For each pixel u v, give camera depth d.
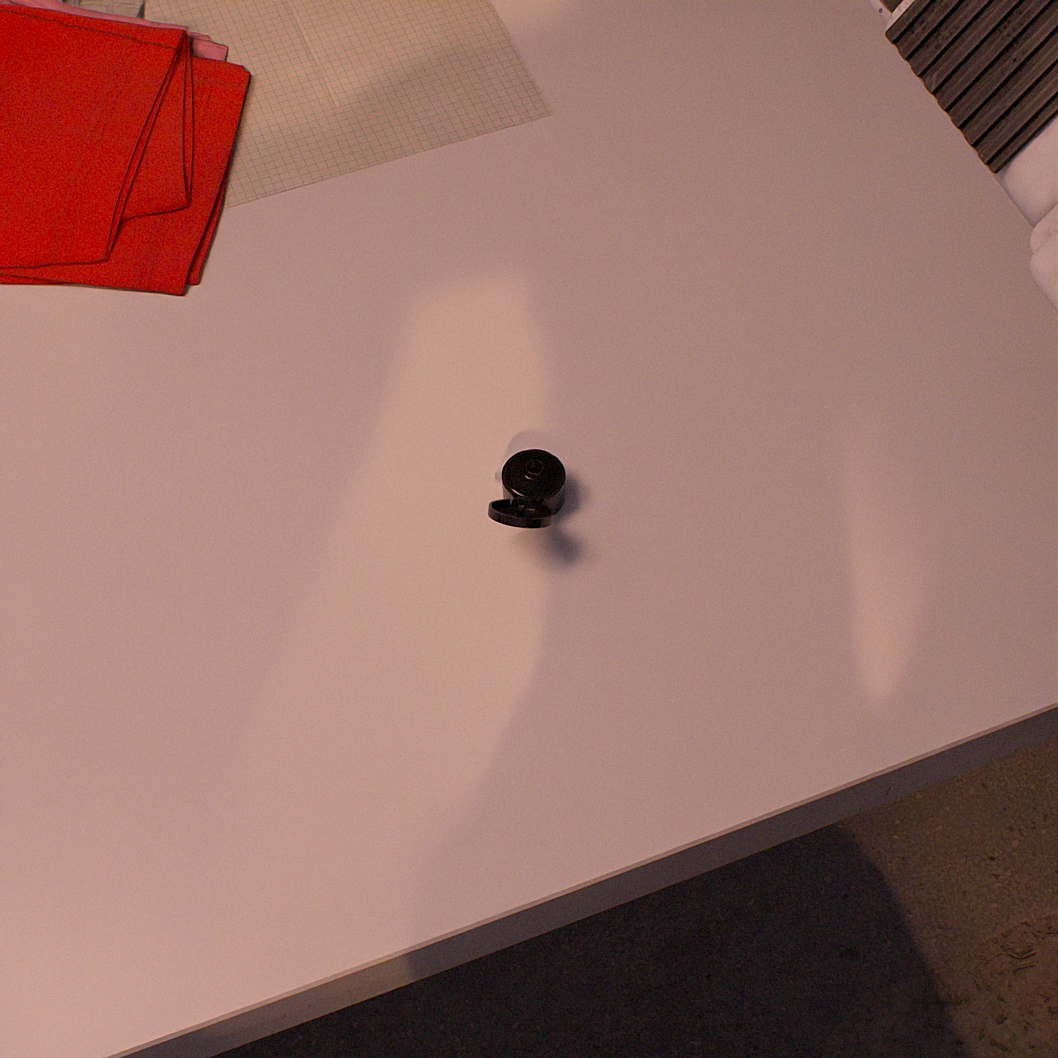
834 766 0.725
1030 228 0.883
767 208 0.891
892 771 0.727
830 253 0.875
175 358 0.842
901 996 1.421
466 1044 1.401
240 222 0.889
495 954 1.441
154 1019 0.670
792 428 0.818
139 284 0.862
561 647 0.757
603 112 0.929
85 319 0.856
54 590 0.773
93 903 0.696
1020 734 0.752
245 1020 0.681
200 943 0.687
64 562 0.781
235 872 0.702
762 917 1.456
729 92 0.936
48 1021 0.670
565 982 1.428
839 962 1.435
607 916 1.458
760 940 1.446
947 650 0.754
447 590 0.772
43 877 0.702
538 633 0.760
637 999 1.420
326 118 0.927
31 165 0.878
